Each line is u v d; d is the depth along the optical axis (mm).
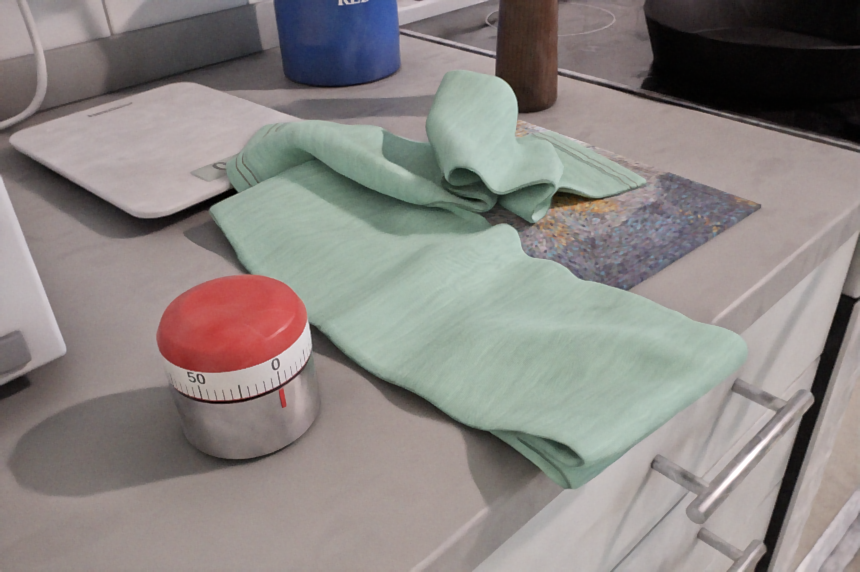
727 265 439
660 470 450
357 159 488
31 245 491
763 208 494
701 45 650
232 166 514
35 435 344
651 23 703
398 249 447
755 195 510
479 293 411
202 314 309
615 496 433
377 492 308
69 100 712
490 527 305
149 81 759
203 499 309
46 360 360
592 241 462
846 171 534
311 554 285
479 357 352
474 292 412
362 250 443
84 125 616
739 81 650
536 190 466
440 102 520
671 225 475
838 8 778
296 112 673
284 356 307
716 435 525
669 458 474
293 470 320
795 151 565
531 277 418
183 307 314
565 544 408
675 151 574
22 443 340
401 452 326
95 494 313
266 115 619
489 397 341
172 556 286
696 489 435
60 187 562
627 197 509
